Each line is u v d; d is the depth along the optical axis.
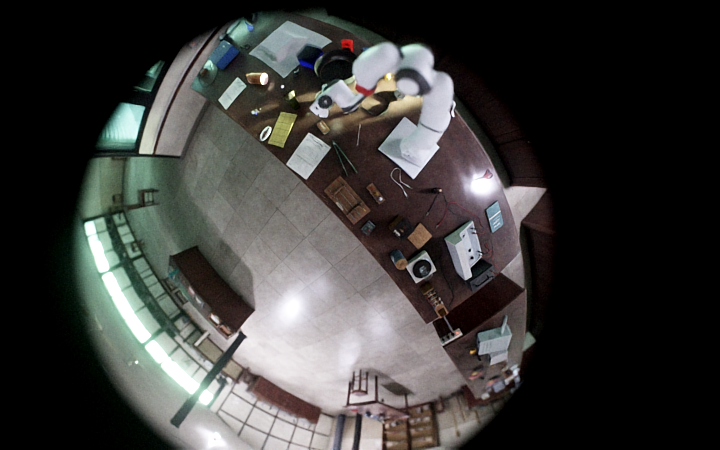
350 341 2.728
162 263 3.922
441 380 2.691
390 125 0.752
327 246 2.130
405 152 0.762
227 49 0.570
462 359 1.250
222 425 2.444
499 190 0.641
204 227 2.643
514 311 0.849
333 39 0.530
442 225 0.888
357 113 0.774
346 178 0.963
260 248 2.437
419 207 0.899
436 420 2.581
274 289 2.687
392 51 0.196
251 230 2.358
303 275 2.408
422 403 3.389
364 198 0.982
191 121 1.701
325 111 0.666
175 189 2.543
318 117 0.842
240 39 0.582
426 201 0.870
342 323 2.589
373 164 0.884
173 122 1.433
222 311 2.476
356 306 2.376
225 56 0.621
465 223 0.825
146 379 1.602
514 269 1.369
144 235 3.846
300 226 2.124
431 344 2.306
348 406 2.657
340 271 2.219
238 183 2.118
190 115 1.587
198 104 1.526
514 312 0.851
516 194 1.053
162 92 0.885
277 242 2.311
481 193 0.709
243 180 2.080
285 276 2.508
